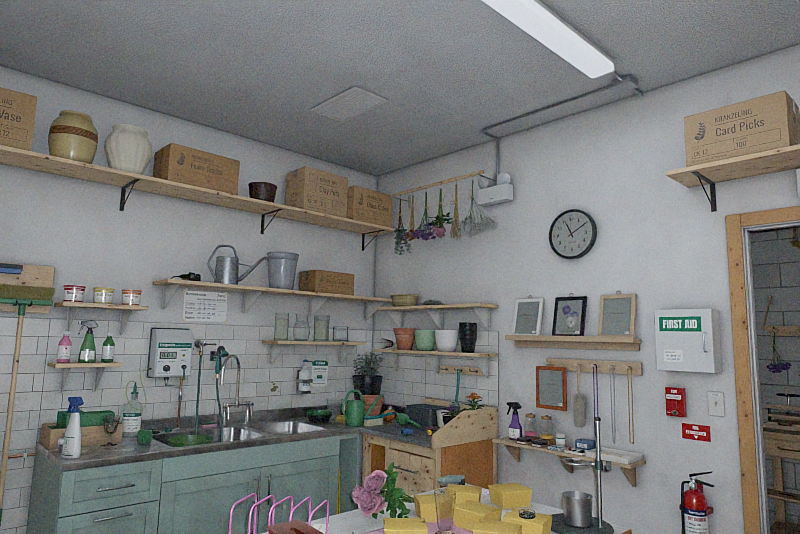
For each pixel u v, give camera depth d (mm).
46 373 2971
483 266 3810
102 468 2561
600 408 3075
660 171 2973
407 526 1602
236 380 3661
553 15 2344
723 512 2576
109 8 2403
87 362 3003
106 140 3133
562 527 1784
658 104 3022
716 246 2726
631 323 2950
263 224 3975
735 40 2540
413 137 3856
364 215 4278
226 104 3376
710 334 2596
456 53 2713
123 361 3244
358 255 4578
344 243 4485
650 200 2996
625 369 2977
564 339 3170
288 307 4067
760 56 2674
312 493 3346
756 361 2578
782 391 4340
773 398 4379
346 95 3202
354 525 1791
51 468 2604
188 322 3539
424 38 2584
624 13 2353
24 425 2883
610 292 3107
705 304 2733
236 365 3735
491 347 3672
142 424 3276
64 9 2418
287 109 3430
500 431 3554
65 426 2807
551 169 3487
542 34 2408
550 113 3398
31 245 2979
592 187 3262
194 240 3613
